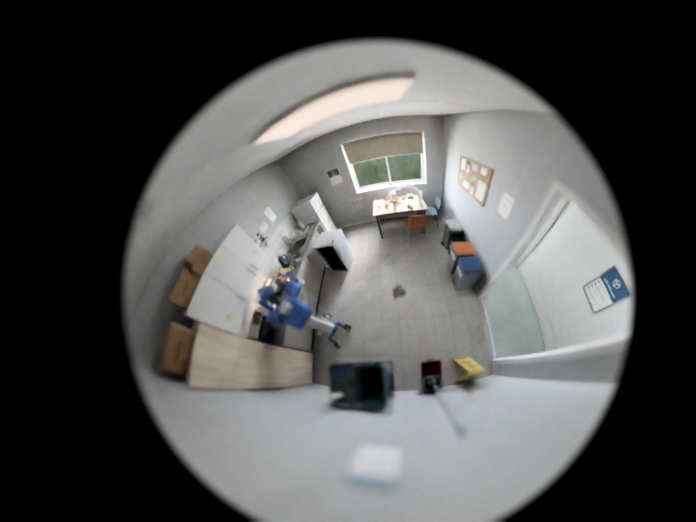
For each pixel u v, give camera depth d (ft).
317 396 4.474
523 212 2.454
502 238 4.041
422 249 9.409
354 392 3.733
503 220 3.631
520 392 2.027
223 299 3.044
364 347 7.236
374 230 11.430
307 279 7.768
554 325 3.717
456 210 7.634
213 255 2.591
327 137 4.860
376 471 0.899
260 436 1.056
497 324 6.033
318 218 8.977
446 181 7.423
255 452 0.657
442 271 8.302
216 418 0.795
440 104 1.627
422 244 9.627
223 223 3.187
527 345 4.851
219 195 2.521
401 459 1.150
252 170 3.428
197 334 1.598
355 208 10.601
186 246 1.681
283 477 0.472
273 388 4.049
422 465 0.941
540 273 4.794
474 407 2.447
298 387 5.279
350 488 0.568
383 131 4.828
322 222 9.395
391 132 4.880
